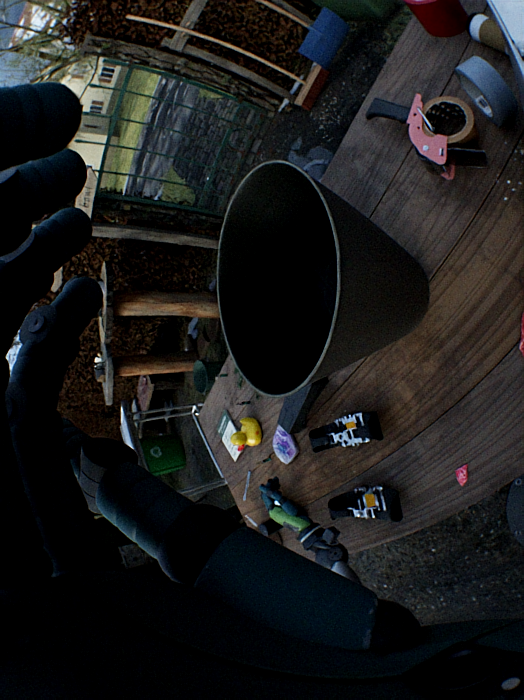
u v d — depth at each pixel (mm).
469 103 265
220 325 2472
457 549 824
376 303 266
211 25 1083
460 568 781
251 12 1049
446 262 372
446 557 859
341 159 519
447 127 315
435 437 393
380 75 387
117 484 58
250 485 861
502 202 274
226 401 961
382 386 486
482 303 328
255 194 339
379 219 468
